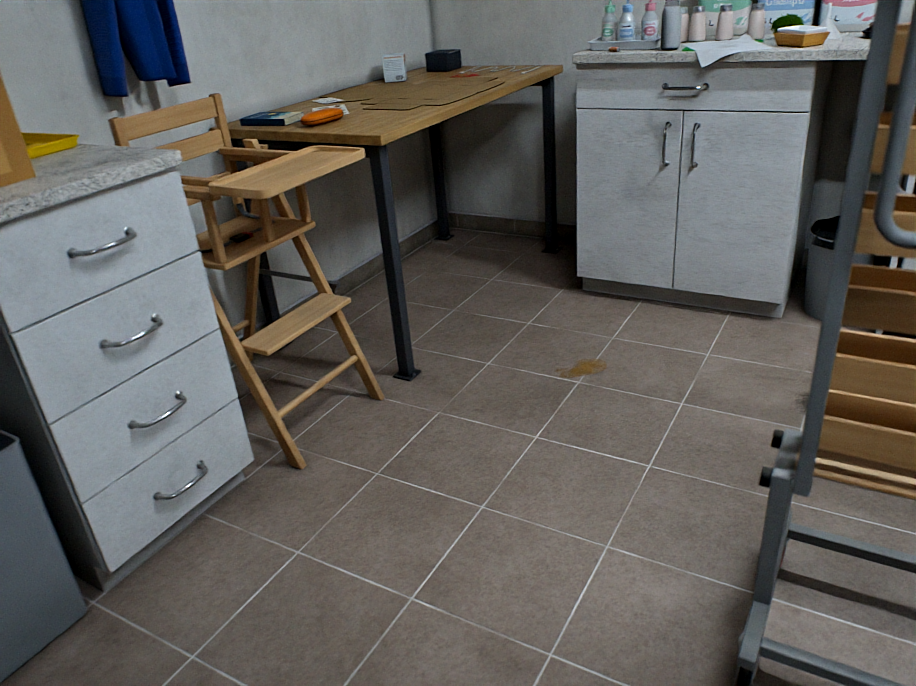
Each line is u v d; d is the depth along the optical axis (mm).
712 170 2388
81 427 1456
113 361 1493
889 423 1181
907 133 883
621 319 2644
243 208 2166
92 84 1953
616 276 2736
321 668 1415
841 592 1477
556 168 3284
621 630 1438
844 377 1098
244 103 2417
